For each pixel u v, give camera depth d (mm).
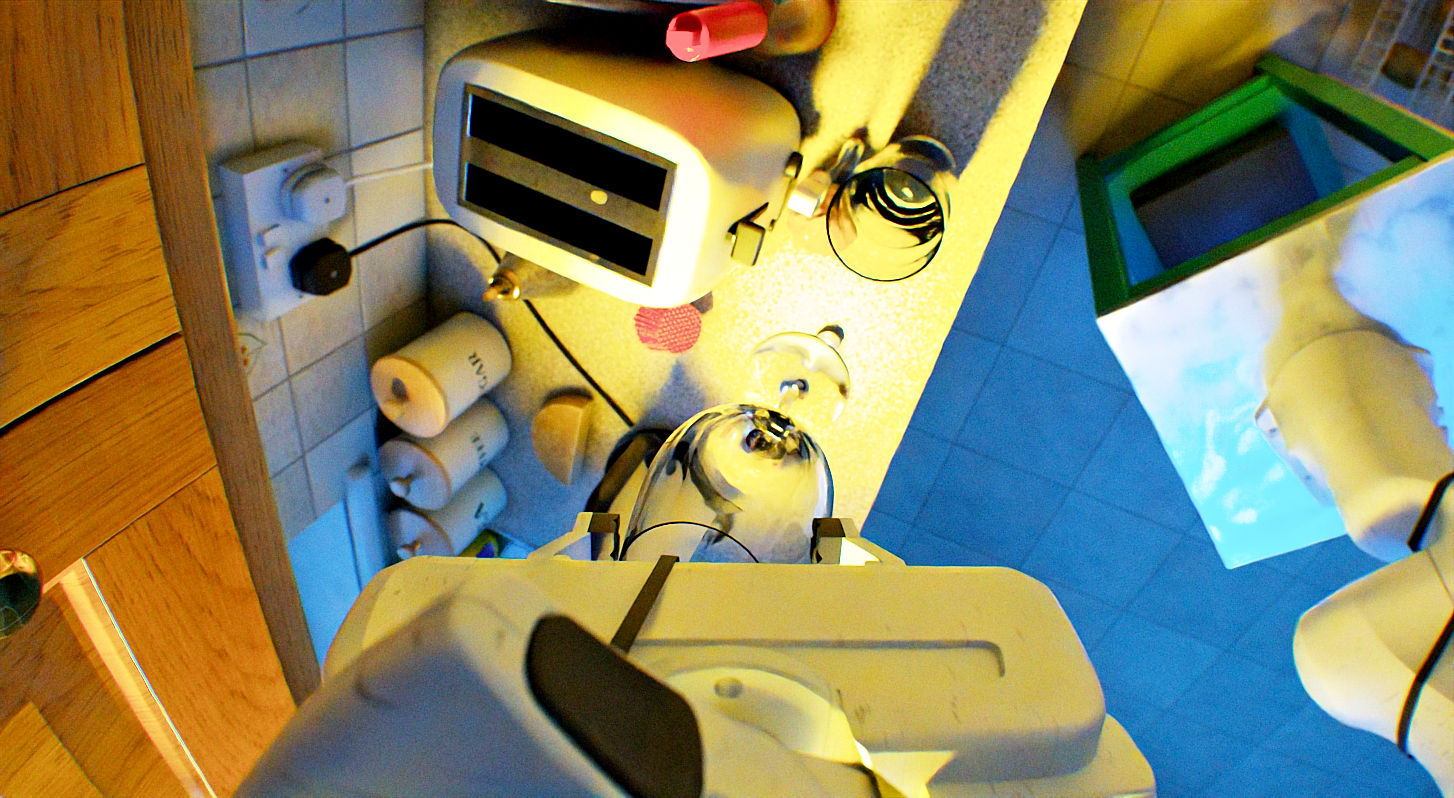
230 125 571
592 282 592
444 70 542
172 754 342
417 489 912
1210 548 1719
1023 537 1892
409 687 88
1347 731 1834
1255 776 2026
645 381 874
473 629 90
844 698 168
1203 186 1136
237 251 618
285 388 748
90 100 204
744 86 609
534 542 1108
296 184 613
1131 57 1288
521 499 1067
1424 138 643
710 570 216
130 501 273
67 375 230
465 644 88
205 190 281
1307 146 1130
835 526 265
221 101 554
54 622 257
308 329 750
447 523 966
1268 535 835
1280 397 734
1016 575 222
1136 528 1764
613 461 934
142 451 271
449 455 900
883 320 729
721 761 106
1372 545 564
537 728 86
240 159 591
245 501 366
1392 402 604
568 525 1059
